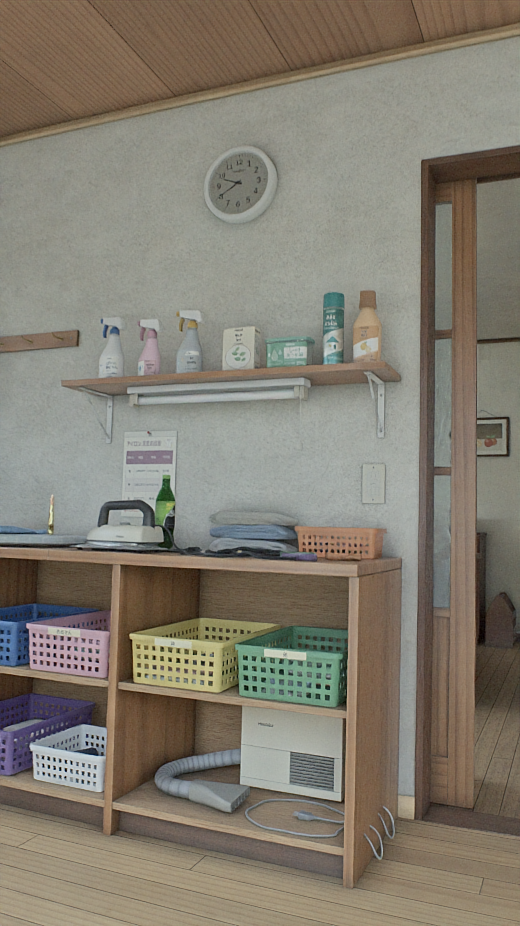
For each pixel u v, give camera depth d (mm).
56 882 1700
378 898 1669
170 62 2448
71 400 2736
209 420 2508
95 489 2662
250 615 2378
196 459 2515
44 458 2761
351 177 2385
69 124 2828
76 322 2757
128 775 2051
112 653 2010
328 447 2338
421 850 1928
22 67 2490
